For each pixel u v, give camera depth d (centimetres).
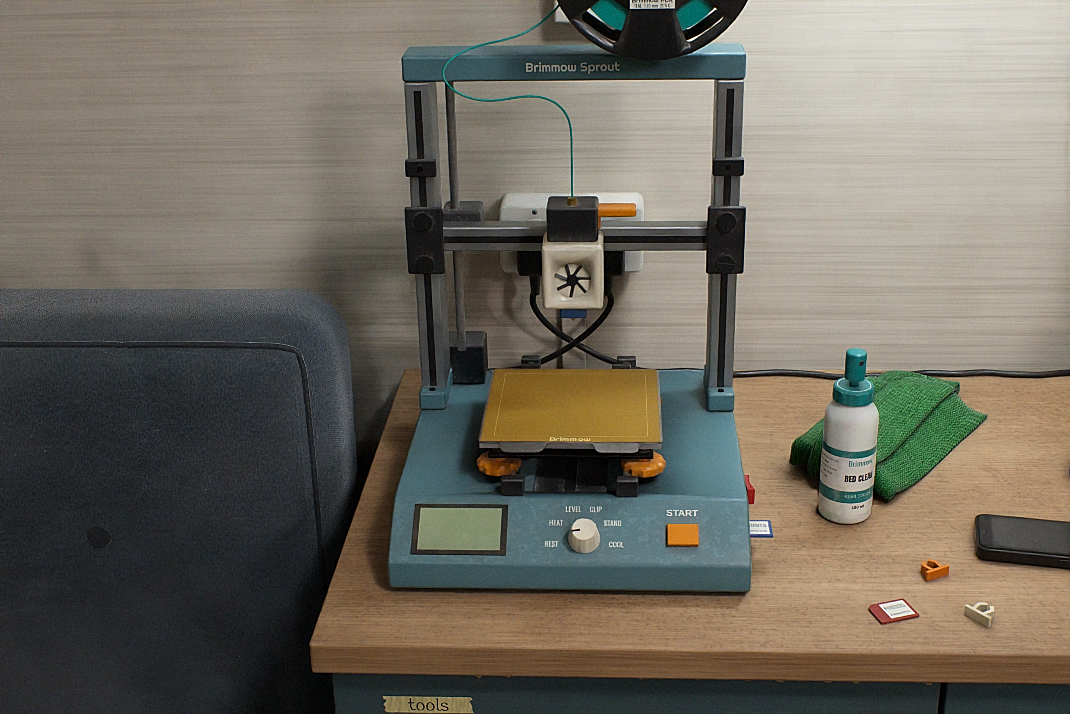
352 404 142.8
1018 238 142.0
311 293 139.3
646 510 109.8
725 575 107.2
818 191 141.2
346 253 146.7
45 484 134.9
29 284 150.1
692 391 128.3
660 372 132.3
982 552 111.8
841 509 117.0
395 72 138.7
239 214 145.6
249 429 131.8
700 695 105.0
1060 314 145.0
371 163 142.6
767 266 144.7
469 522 109.8
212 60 139.2
